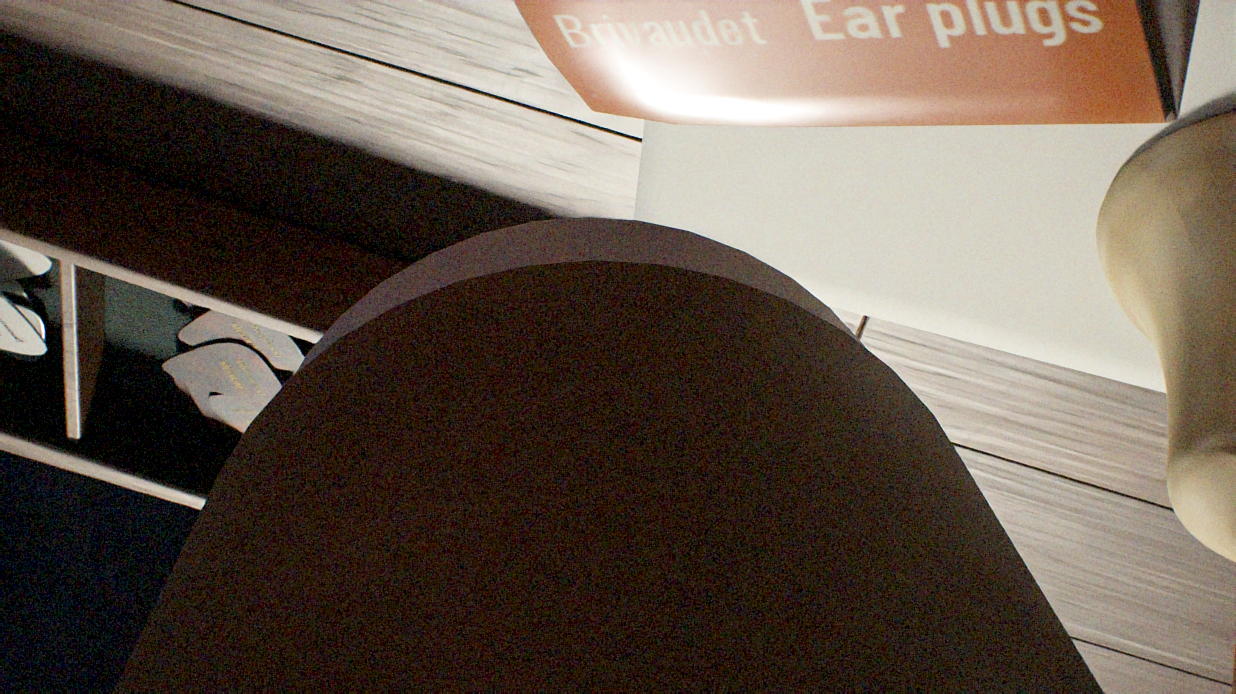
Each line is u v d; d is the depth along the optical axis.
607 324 0.128
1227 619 0.537
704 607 0.096
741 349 0.127
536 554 0.101
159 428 0.573
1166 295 0.407
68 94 0.482
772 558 0.102
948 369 0.482
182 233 0.492
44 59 0.474
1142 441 0.485
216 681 0.101
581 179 0.460
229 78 0.463
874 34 0.248
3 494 3.042
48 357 0.569
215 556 0.119
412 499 0.109
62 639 3.412
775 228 0.456
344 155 0.474
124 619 3.287
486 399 0.119
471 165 0.466
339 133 0.468
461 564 0.101
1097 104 0.248
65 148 0.497
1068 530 0.522
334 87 0.456
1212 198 0.397
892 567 0.106
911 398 0.139
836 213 0.447
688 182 0.451
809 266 0.464
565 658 0.092
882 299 0.467
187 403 0.570
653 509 0.105
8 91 0.487
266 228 0.496
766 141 0.435
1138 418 0.479
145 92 0.474
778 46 0.254
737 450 0.113
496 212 0.477
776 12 0.249
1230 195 0.394
